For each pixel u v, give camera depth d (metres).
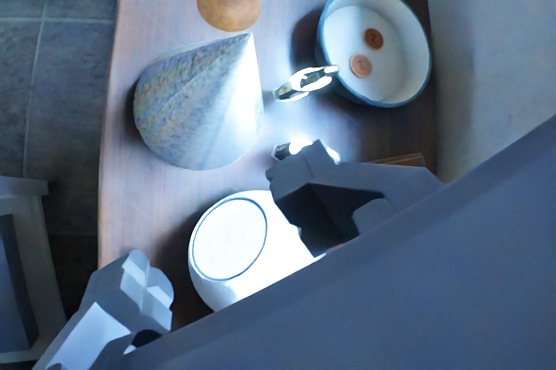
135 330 0.086
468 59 0.395
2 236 0.713
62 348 0.071
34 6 0.949
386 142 0.375
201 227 0.271
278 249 0.237
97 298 0.081
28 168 0.948
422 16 0.399
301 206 0.076
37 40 0.958
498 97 0.356
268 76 0.337
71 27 0.989
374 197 0.059
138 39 0.300
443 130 0.438
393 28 0.375
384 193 0.056
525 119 0.324
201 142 0.267
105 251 0.288
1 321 0.698
